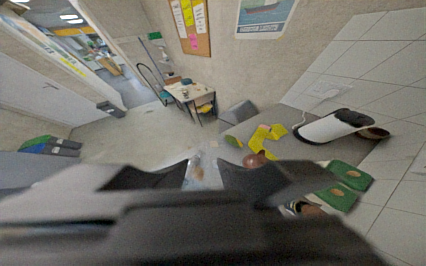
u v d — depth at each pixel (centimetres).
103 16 134.3
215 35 83.7
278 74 66.8
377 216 24.0
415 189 24.5
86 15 201.4
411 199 23.3
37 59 135.2
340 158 45.4
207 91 139.2
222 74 109.3
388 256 18.1
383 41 34.3
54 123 202.0
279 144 53.6
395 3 29.8
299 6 42.9
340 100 52.0
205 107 157.3
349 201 28.0
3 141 131.0
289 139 55.1
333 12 38.0
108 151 167.4
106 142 182.9
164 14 117.1
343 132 38.9
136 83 398.5
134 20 149.7
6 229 94.4
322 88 52.9
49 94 166.7
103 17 134.9
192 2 78.5
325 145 50.4
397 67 35.4
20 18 164.0
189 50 124.9
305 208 27.2
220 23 73.8
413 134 40.7
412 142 37.5
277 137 53.9
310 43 47.4
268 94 82.5
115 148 170.3
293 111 70.4
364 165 40.6
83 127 224.5
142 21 154.3
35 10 282.1
